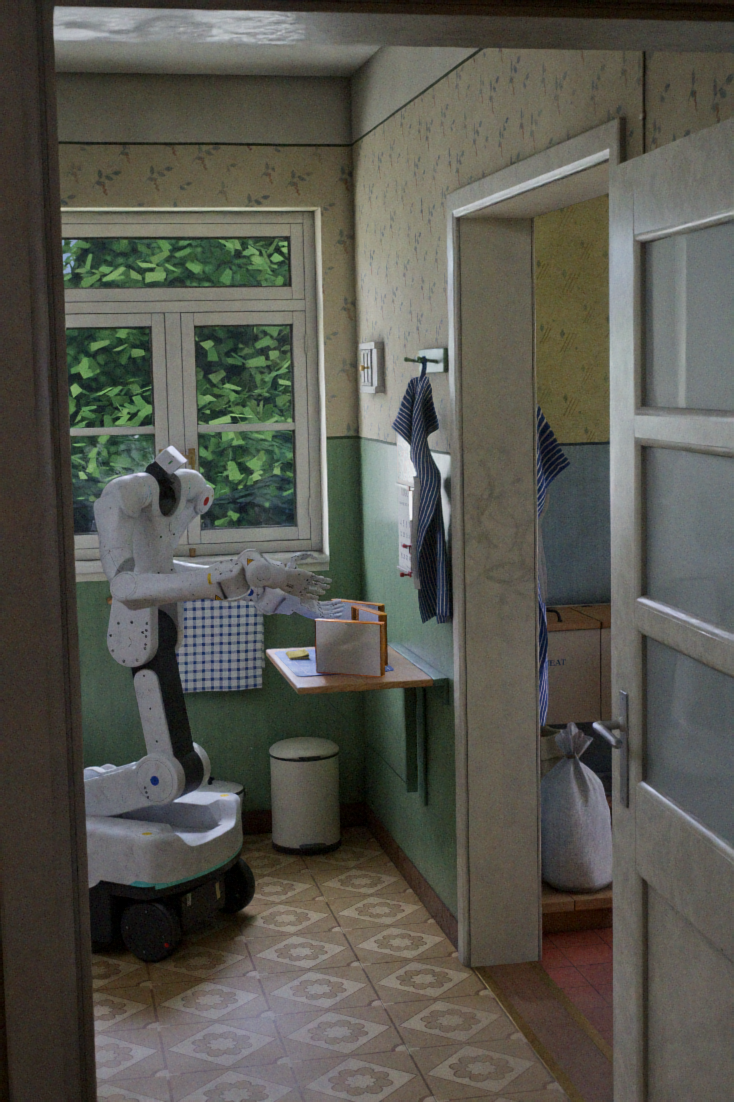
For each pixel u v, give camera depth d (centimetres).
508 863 459.6
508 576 451.0
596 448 609.7
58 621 155.3
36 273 151.5
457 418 444.3
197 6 153.3
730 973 249.9
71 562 156.2
